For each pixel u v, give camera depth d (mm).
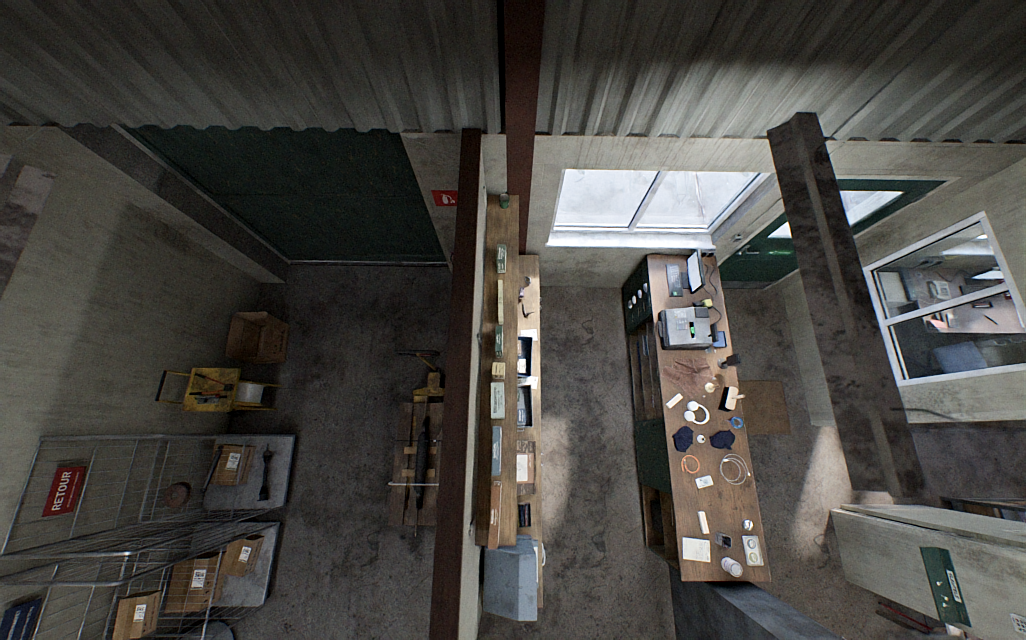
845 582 3675
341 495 3844
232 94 2022
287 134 2710
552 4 1614
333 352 4290
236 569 3354
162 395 3265
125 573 2968
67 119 2210
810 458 4019
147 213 3111
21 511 2332
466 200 2079
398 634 3496
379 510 3807
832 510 3839
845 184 2694
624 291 4428
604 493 3885
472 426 2027
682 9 1629
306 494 3842
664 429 3188
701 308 3266
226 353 3818
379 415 4088
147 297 3120
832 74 1884
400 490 3734
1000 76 1916
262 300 4467
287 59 1830
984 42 1735
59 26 1693
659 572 3678
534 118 2159
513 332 2462
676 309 3318
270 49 1813
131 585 3017
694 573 2854
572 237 3562
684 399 3247
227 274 3991
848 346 1323
